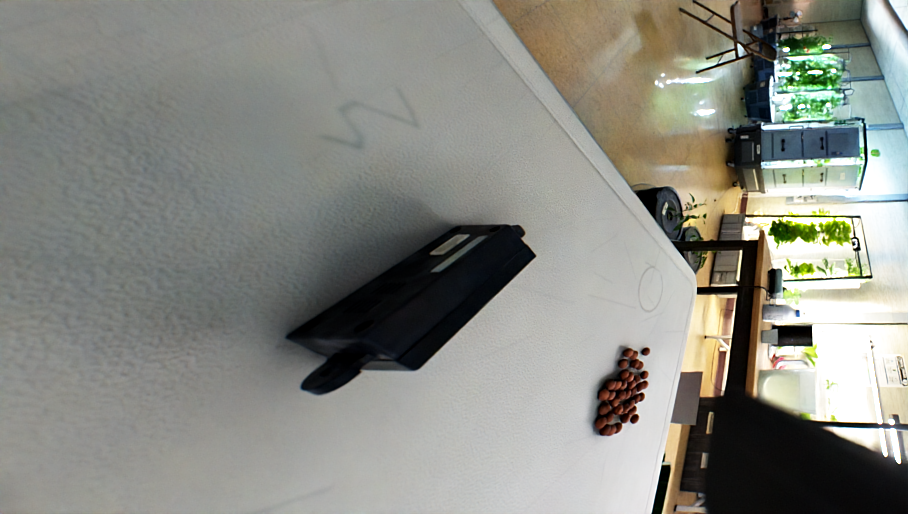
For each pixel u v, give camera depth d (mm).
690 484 2068
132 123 89
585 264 274
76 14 82
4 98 75
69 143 81
